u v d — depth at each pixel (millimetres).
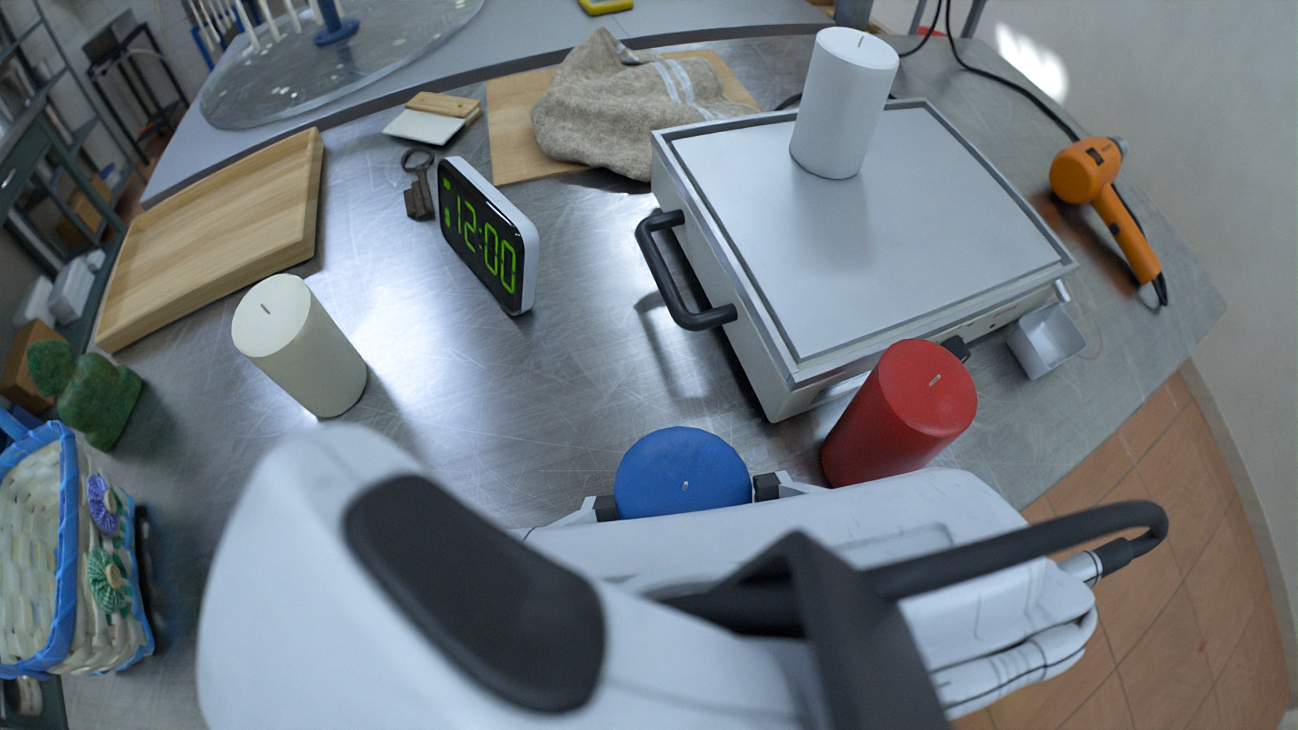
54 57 1100
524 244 314
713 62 571
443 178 364
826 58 283
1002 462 307
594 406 335
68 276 1055
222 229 424
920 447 224
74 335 1058
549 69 561
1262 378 843
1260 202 751
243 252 404
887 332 292
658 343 361
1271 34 484
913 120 407
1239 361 943
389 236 418
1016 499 292
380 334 363
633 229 419
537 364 351
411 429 323
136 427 309
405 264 400
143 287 385
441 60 595
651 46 636
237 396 331
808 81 312
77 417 252
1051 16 1340
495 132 491
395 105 574
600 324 369
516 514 295
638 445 215
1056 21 1329
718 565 102
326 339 279
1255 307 850
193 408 323
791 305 292
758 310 285
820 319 287
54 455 204
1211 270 1019
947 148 387
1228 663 633
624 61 528
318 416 325
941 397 226
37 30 915
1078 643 70
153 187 495
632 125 441
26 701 367
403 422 326
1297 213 608
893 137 389
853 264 310
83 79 1373
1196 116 909
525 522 293
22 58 857
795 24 664
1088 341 363
